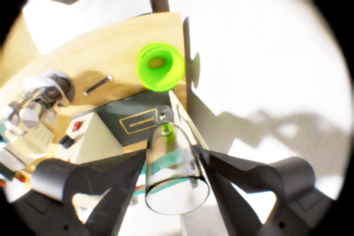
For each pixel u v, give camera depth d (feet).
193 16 0.814
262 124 0.528
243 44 0.488
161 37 0.913
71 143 0.736
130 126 1.364
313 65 0.210
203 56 0.917
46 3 0.543
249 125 0.630
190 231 1.226
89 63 0.862
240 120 0.704
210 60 0.838
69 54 0.744
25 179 1.435
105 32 0.751
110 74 0.991
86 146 0.778
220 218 1.294
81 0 0.731
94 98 1.085
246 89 0.580
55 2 0.588
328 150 0.196
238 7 0.401
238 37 0.499
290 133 0.369
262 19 0.324
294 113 0.336
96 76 0.957
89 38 0.734
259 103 0.516
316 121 0.245
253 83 0.519
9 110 0.356
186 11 0.881
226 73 0.708
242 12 0.397
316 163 0.245
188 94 1.622
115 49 0.867
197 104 1.393
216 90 0.893
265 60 0.404
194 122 1.714
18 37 1.409
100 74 0.958
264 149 0.542
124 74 1.034
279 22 0.263
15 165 0.882
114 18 1.004
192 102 1.552
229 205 0.164
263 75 0.443
